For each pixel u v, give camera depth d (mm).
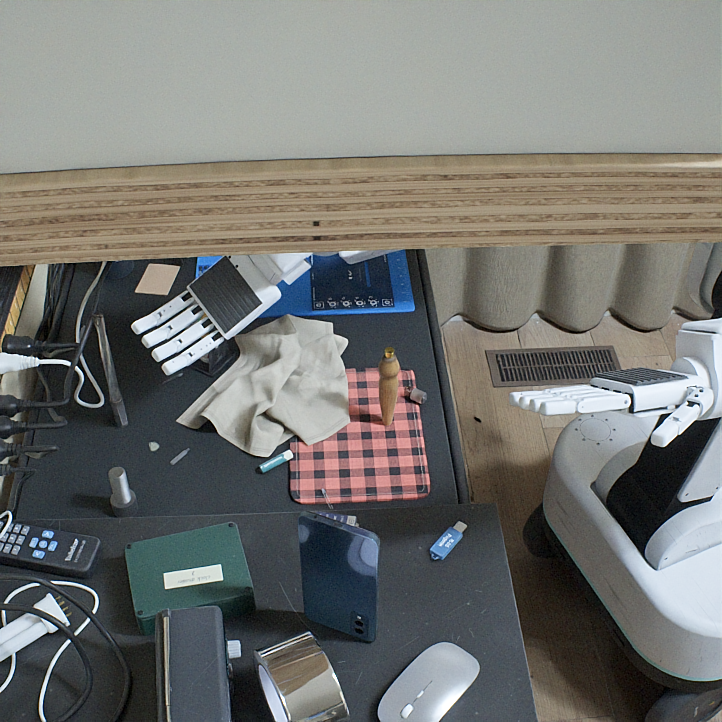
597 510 1616
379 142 185
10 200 184
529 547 1935
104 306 1437
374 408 1275
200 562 987
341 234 194
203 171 184
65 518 1146
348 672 933
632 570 1535
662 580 1507
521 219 194
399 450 1221
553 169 186
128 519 1070
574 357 2456
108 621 973
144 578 972
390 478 1188
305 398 1266
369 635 949
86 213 187
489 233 196
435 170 185
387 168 185
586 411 857
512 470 2182
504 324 2487
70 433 1248
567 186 189
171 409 1280
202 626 878
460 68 176
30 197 184
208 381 1319
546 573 1976
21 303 1216
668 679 1558
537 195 190
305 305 1431
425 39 171
